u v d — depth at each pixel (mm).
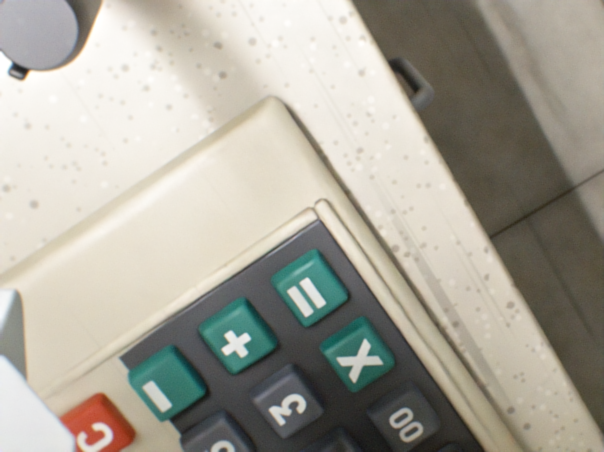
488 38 1322
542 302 1419
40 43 229
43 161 371
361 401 382
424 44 1314
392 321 377
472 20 1314
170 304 363
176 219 358
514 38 1327
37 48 229
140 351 366
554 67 1342
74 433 363
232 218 361
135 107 370
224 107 374
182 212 358
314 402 372
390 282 378
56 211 375
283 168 360
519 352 412
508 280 406
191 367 368
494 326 408
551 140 1365
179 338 367
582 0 1326
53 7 227
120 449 367
